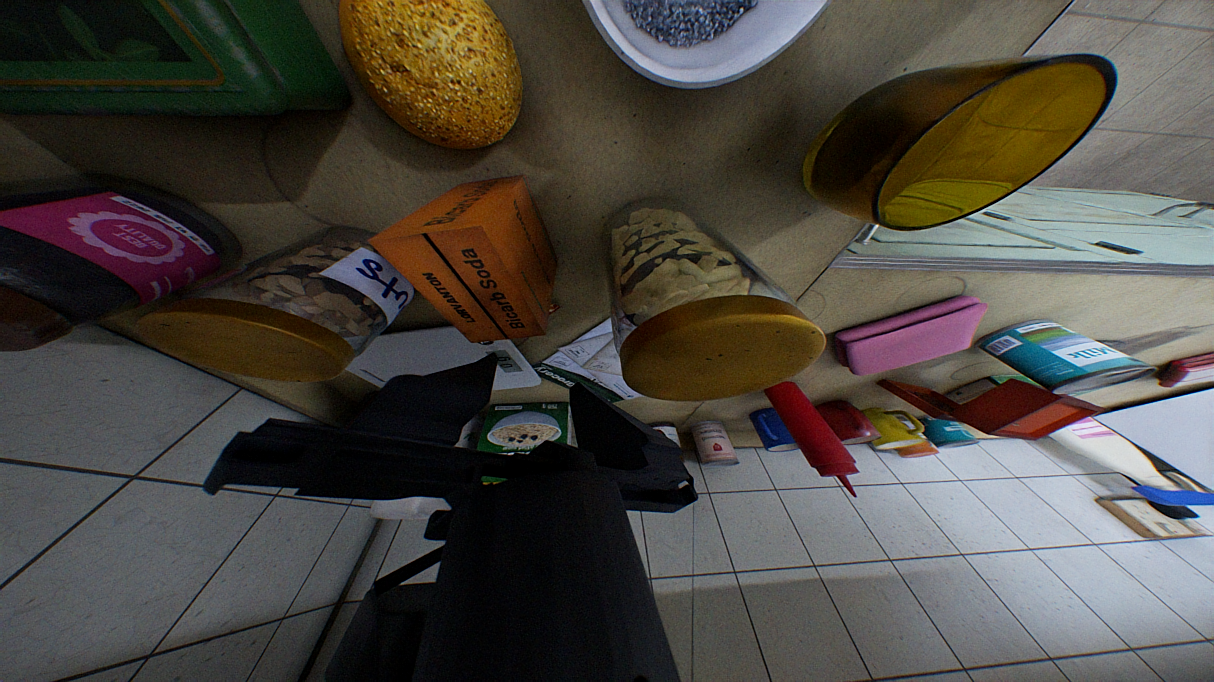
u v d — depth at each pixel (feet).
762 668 1.357
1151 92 2.632
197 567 0.913
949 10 0.441
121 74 0.324
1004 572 1.716
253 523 1.069
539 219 0.669
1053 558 1.789
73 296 0.471
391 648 0.281
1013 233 1.456
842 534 1.824
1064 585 1.683
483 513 0.254
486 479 1.290
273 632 1.139
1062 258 1.142
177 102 0.347
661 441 0.451
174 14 0.289
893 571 1.687
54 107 0.346
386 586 0.304
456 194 0.530
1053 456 2.372
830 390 1.718
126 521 0.770
